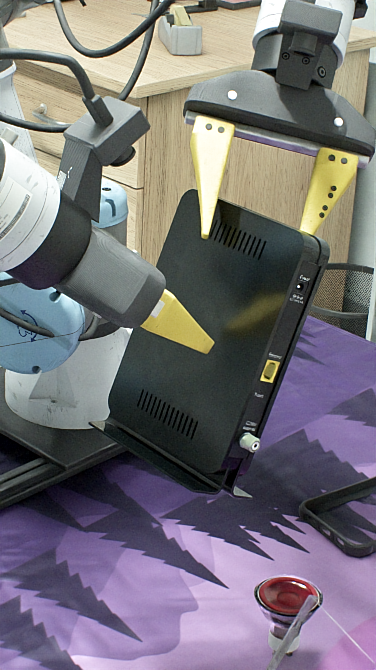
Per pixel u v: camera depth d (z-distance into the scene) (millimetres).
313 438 1297
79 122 772
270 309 848
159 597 1062
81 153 758
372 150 895
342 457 1268
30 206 721
